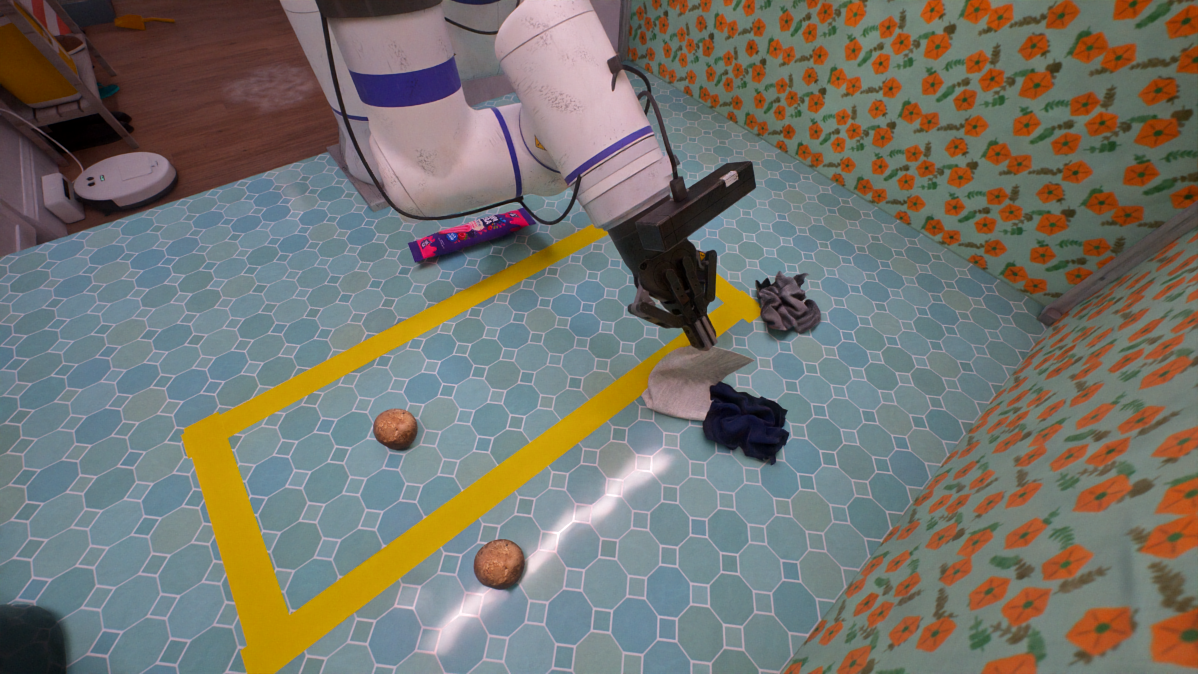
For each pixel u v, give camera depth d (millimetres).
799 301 626
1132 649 170
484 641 406
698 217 359
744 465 514
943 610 286
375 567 436
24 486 465
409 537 453
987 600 260
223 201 736
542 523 467
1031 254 662
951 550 341
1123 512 233
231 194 747
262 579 426
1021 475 352
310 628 405
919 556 375
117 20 2611
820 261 719
